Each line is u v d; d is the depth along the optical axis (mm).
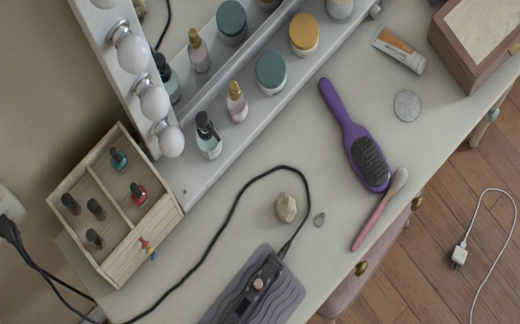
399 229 2114
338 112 1787
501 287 2488
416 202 1835
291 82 1781
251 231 1750
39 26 1286
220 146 1718
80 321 2347
